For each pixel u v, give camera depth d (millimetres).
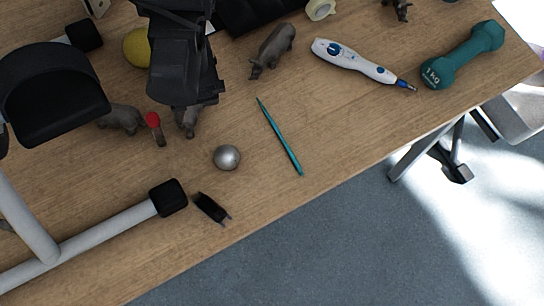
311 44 897
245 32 881
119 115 756
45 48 474
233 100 843
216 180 786
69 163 780
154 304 1406
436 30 928
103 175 777
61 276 715
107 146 796
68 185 767
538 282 1506
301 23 913
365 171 1605
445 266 1505
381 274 1483
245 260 1471
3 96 465
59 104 510
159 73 498
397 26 925
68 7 891
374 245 1515
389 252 1510
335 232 1522
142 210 724
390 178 1581
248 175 793
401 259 1504
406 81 881
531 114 1412
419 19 935
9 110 504
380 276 1480
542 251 1544
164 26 515
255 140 817
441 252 1521
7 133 625
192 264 741
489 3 961
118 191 769
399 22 929
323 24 915
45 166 776
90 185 769
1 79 466
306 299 1440
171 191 731
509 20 1535
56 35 867
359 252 1504
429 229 1546
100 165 783
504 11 1547
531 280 1507
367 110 853
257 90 853
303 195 787
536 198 1611
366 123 843
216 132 818
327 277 1469
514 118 1305
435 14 942
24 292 704
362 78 877
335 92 862
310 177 799
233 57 875
